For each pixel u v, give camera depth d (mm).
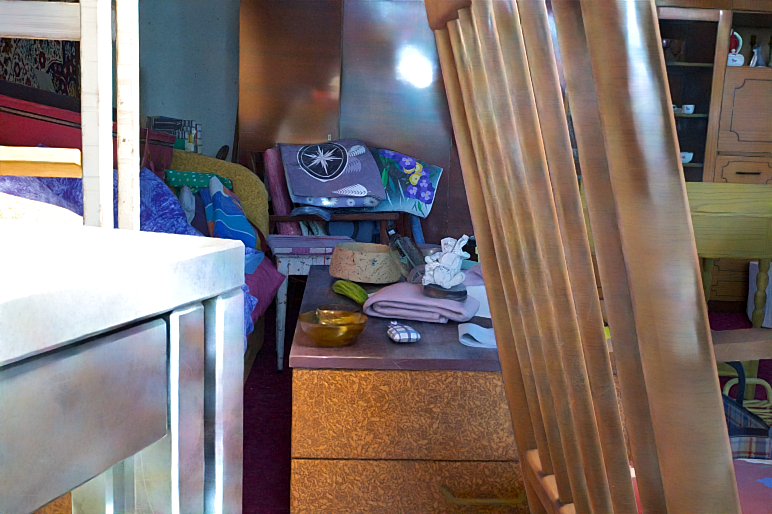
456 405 1328
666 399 346
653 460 425
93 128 828
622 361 415
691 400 340
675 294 333
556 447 683
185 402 224
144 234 255
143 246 228
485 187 712
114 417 198
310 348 1345
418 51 3614
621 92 322
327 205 3010
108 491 234
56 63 3054
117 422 199
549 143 456
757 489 667
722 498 348
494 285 785
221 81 4169
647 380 355
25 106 2110
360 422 1324
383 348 1362
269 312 3707
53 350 180
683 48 3943
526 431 811
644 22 316
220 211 2503
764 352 831
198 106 4183
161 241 240
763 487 673
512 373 801
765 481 690
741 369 1529
